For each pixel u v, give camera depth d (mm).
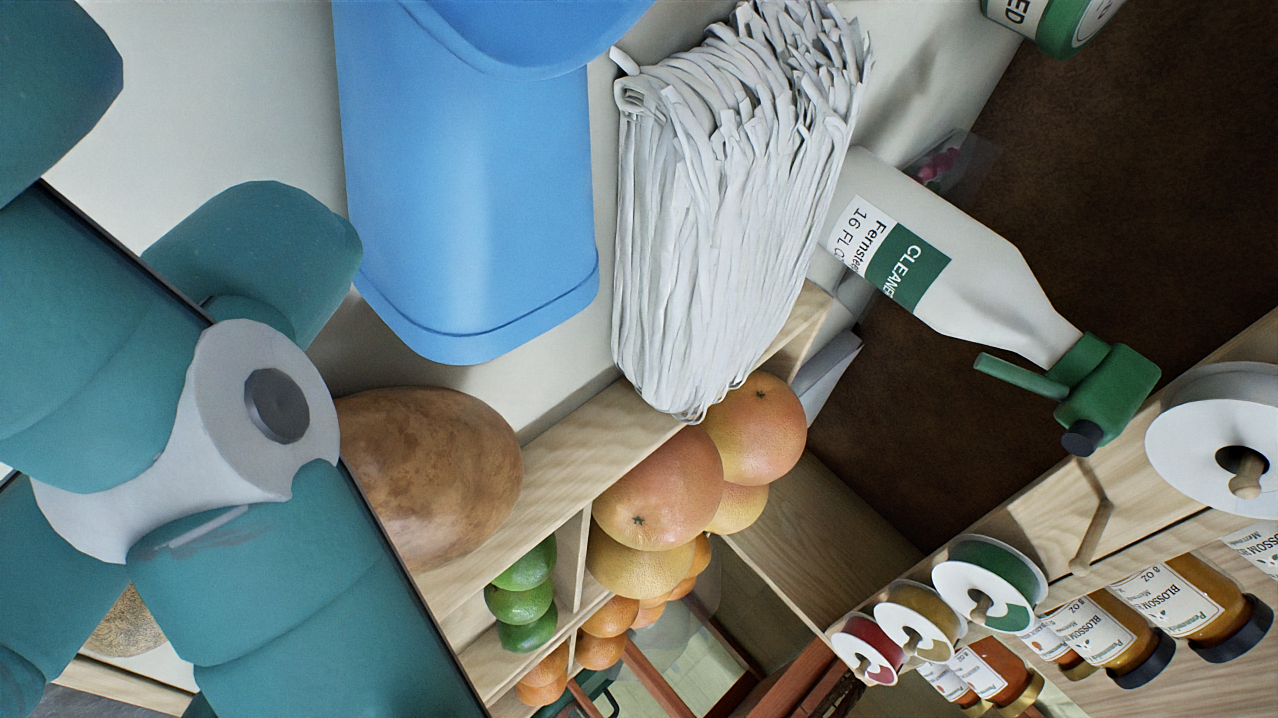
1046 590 555
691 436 423
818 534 1023
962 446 843
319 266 93
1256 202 494
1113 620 585
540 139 147
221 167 159
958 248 388
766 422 501
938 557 657
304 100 162
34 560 55
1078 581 537
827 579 982
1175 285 564
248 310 83
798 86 254
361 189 160
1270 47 446
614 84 234
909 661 799
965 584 572
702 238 254
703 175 236
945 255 389
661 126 230
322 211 97
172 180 153
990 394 769
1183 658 747
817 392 863
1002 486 826
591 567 519
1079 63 534
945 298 392
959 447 848
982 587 559
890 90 424
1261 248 506
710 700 2398
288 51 152
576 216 171
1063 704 964
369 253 173
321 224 96
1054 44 408
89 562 59
